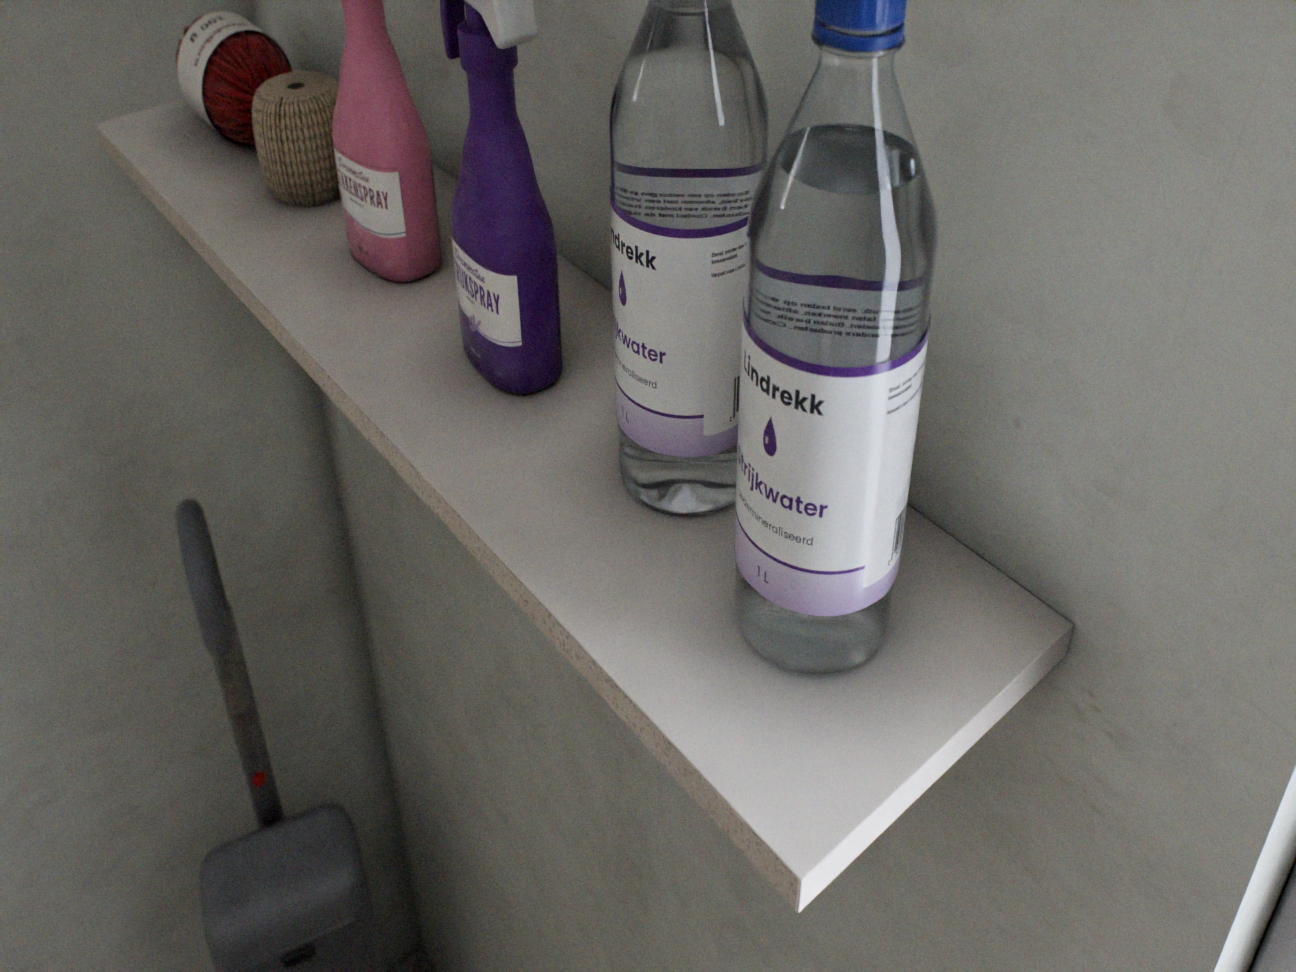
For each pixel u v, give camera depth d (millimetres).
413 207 778
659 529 613
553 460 657
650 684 532
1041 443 542
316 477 1439
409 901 1884
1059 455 535
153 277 1203
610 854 1135
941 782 683
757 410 479
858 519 485
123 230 1164
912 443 490
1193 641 510
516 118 650
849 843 475
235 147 977
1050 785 611
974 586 579
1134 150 457
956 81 514
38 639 1270
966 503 593
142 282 1197
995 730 631
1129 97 452
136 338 1216
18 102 1056
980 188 522
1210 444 472
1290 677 477
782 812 480
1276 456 451
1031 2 472
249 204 897
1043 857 633
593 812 1135
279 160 868
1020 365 537
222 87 922
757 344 465
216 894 1370
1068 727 587
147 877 1499
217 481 1347
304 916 1377
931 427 596
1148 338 479
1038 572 569
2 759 1296
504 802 1344
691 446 592
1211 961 561
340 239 854
